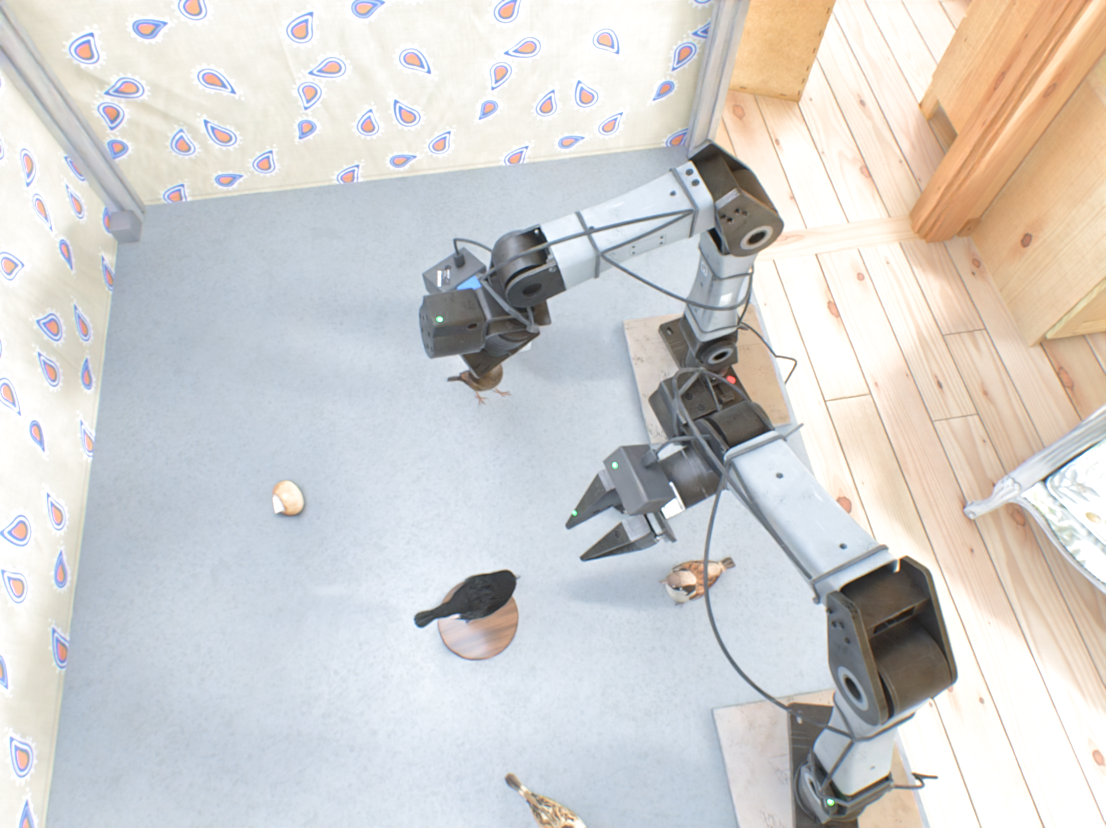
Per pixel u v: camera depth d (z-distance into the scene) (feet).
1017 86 6.367
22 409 3.280
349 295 4.211
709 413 2.872
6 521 3.079
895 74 9.119
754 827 3.045
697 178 2.612
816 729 3.175
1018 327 7.543
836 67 9.169
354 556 3.561
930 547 6.554
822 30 8.085
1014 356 7.398
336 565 3.542
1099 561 5.619
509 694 3.295
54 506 3.415
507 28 3.828
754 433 2.525
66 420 3.601
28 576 3.170
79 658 3.356
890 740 2.516
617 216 2.645
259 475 3.738
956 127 8.280
